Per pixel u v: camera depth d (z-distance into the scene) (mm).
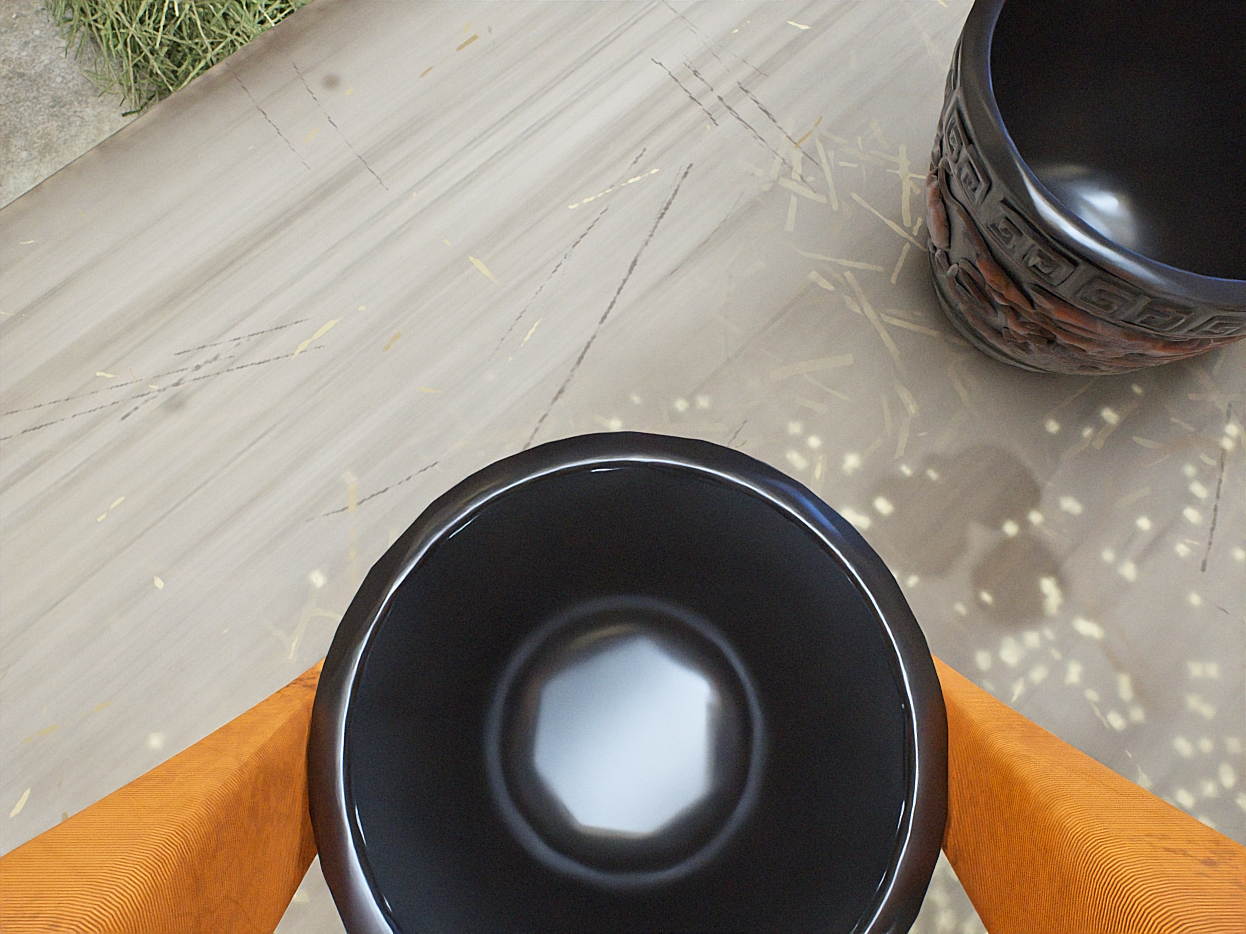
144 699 156
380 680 109
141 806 78
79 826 74
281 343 178
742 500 114
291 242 185
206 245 184
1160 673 162
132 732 154
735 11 207
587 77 200
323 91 197
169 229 185
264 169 190
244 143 192
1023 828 83
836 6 208
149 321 178
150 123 193
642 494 120
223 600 162
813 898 110
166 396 174
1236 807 156
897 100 200
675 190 191
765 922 114
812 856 118
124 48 1085
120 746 154
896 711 107
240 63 198
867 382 179
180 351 177
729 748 147
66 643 159
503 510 114
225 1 1047
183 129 193
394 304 181
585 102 198
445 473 170
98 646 159
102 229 185
